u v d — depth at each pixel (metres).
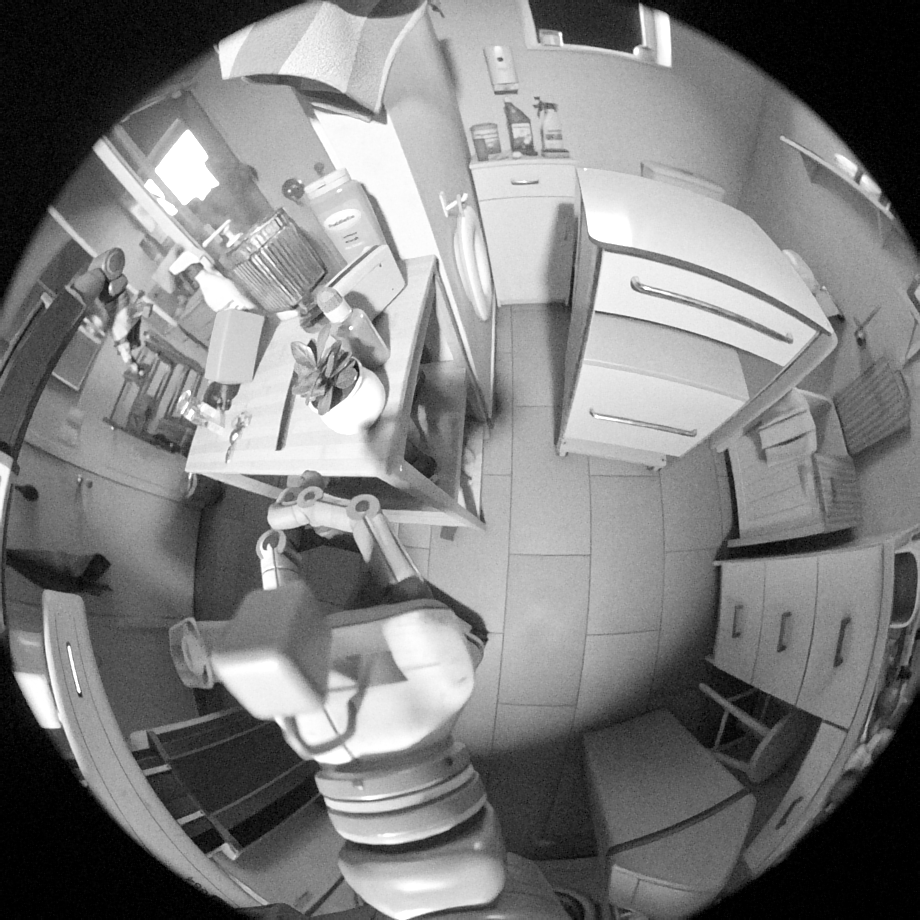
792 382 0.318
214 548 1.307
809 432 0.397
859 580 0.149
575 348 0.637
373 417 0.289
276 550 0.121
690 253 0.219
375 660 0.074
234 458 0.353
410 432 0.591
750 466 0.706
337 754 0.051
